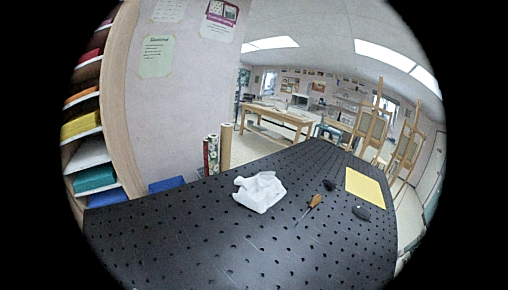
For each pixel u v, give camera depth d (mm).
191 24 480
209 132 970
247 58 4040
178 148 818
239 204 371
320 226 302
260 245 246
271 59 3717
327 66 2784
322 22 959
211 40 640
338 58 1943
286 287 135
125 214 187
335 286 103
